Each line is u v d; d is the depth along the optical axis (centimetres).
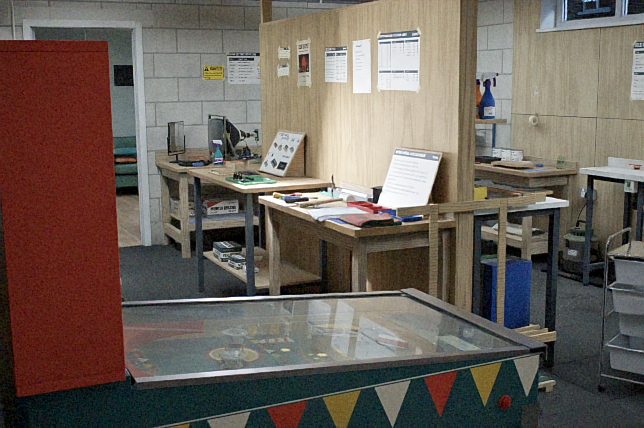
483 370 169.1
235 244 561.6
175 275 635.3
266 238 608.8
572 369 419.0
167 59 736.1
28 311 124.7
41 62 120.2
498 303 392.3
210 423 143.2
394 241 371.8
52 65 120.9
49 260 125.0
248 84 773.9
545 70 667.8
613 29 596.6
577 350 448.5
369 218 365.4
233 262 531.8
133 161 1092.4
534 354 174.7
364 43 445.3
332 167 495.1
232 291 584.7
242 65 768.3
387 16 420.6
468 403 168.6
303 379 150.3
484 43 739.6
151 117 737.6
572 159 647.7
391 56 420.1
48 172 123.0
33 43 119.3
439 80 381.8
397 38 413.1
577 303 543.5
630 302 375.4
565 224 654.3
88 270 127.8
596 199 626.9
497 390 171.6
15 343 124.5
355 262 365.5
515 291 414.0
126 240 780.4
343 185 479.4
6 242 121.8
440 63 379.8
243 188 469.1
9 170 120.4
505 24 709.9
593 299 552.9
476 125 761.1
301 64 524.5
